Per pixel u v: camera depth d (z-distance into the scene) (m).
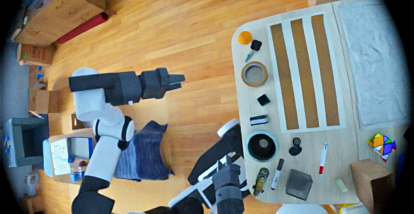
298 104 0.709
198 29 1.730
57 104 2.670
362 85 0.612
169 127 1.828
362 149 0.610
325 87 0.669
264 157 0.723
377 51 0.589
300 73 0.708
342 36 0.647
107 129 0.623
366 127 0.603
